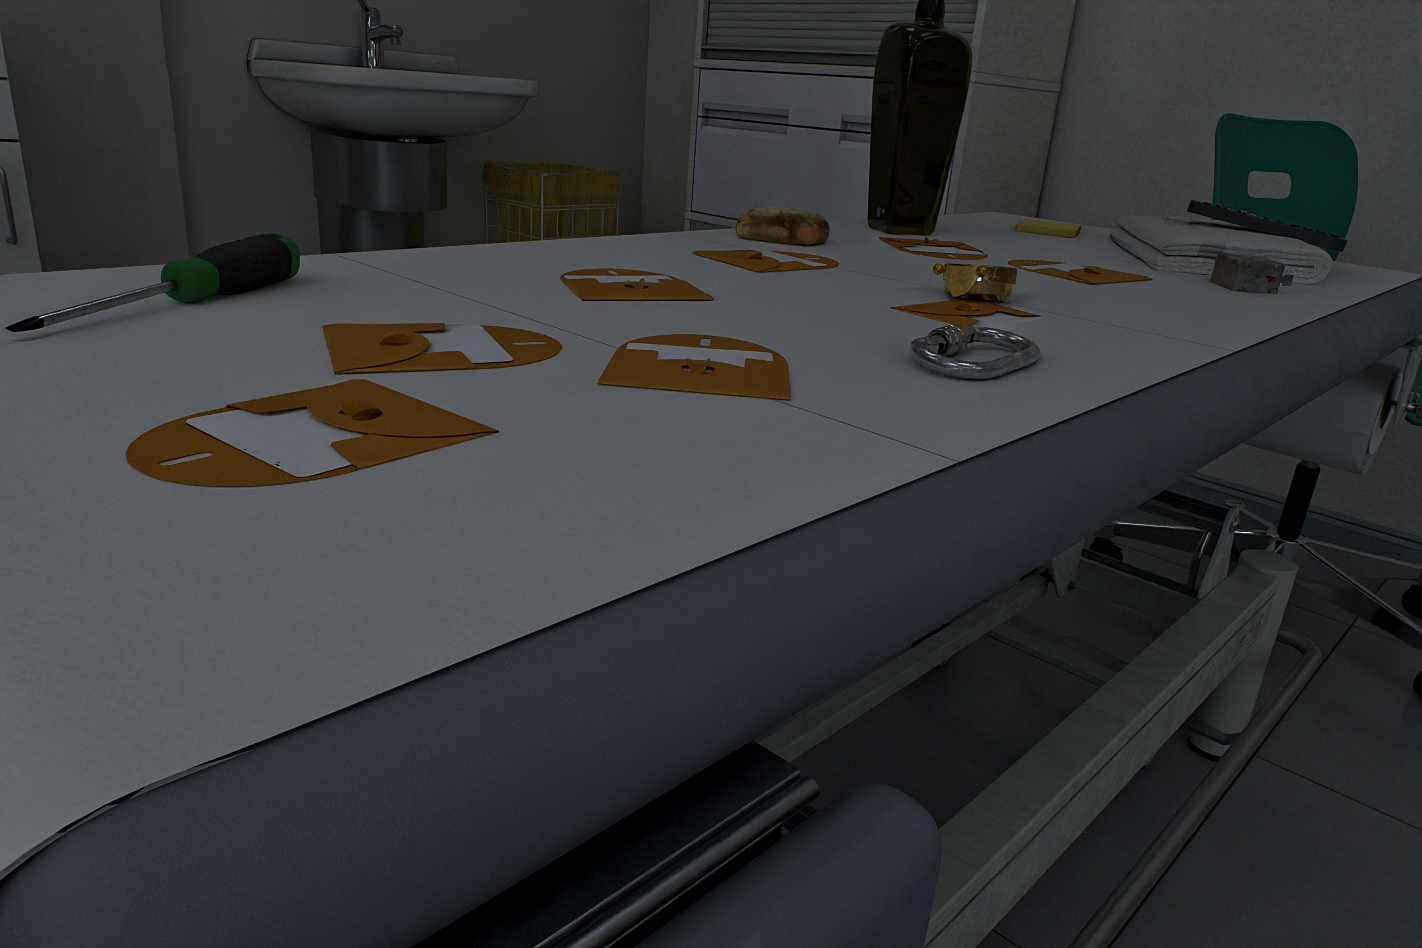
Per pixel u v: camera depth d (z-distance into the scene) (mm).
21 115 2089
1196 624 1161
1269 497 2267
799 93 2411
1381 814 1333
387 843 227
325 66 2191
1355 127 2011
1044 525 458
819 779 1318
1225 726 1393
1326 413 1276
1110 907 880
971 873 756
